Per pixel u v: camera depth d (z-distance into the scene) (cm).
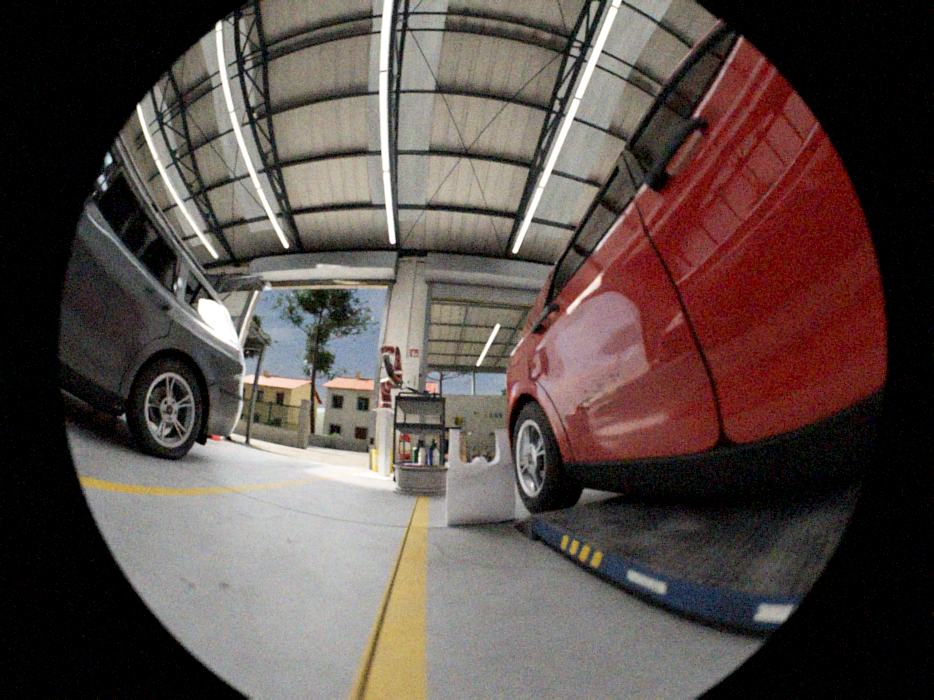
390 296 461.2
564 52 165.8
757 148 12.2
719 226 26.3
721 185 23.0
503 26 142.3
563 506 92.7
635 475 52.5
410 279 482.9
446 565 53.7
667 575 20.0
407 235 476.7
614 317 60.3
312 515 81.0
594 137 295.7
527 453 122.2
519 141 318.1
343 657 13.2
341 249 482.1
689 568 18.3
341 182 355.1
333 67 169.6
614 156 319.7
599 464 65.1
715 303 30.3
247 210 344.4
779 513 14.7
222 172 248.2
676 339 40.5
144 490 22.9
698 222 30.8
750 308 23.3
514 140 317.0
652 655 9.1
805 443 11.9
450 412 895.9
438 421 877.2
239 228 372.9
